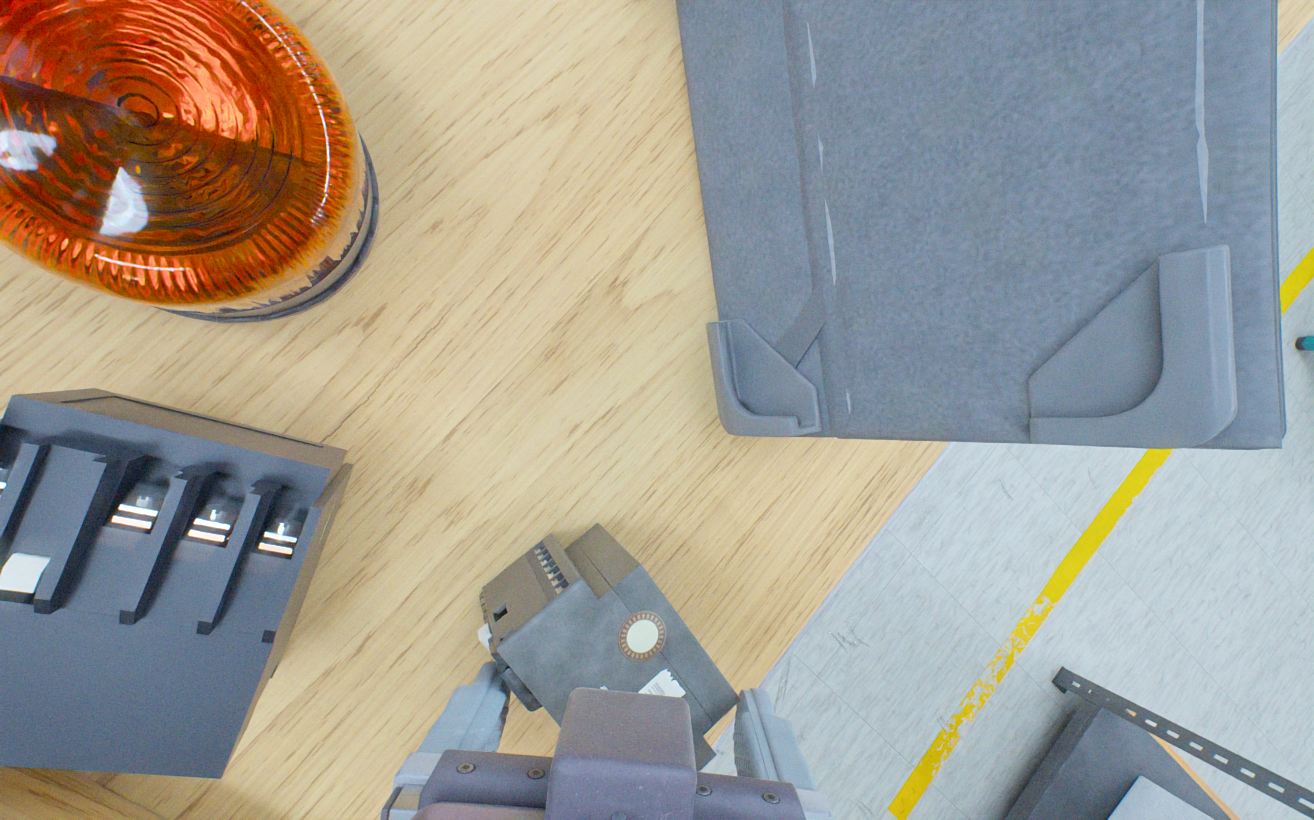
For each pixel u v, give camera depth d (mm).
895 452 374
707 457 339
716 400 323
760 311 311
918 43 238
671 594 337
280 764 288
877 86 251
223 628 207
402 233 288
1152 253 204
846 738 1406
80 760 199
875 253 262
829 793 1400
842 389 285
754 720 250
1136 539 1621
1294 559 1778
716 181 315
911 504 1424
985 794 1525
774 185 294
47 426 200
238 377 274
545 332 310
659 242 324
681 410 333
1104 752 1472
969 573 1481
